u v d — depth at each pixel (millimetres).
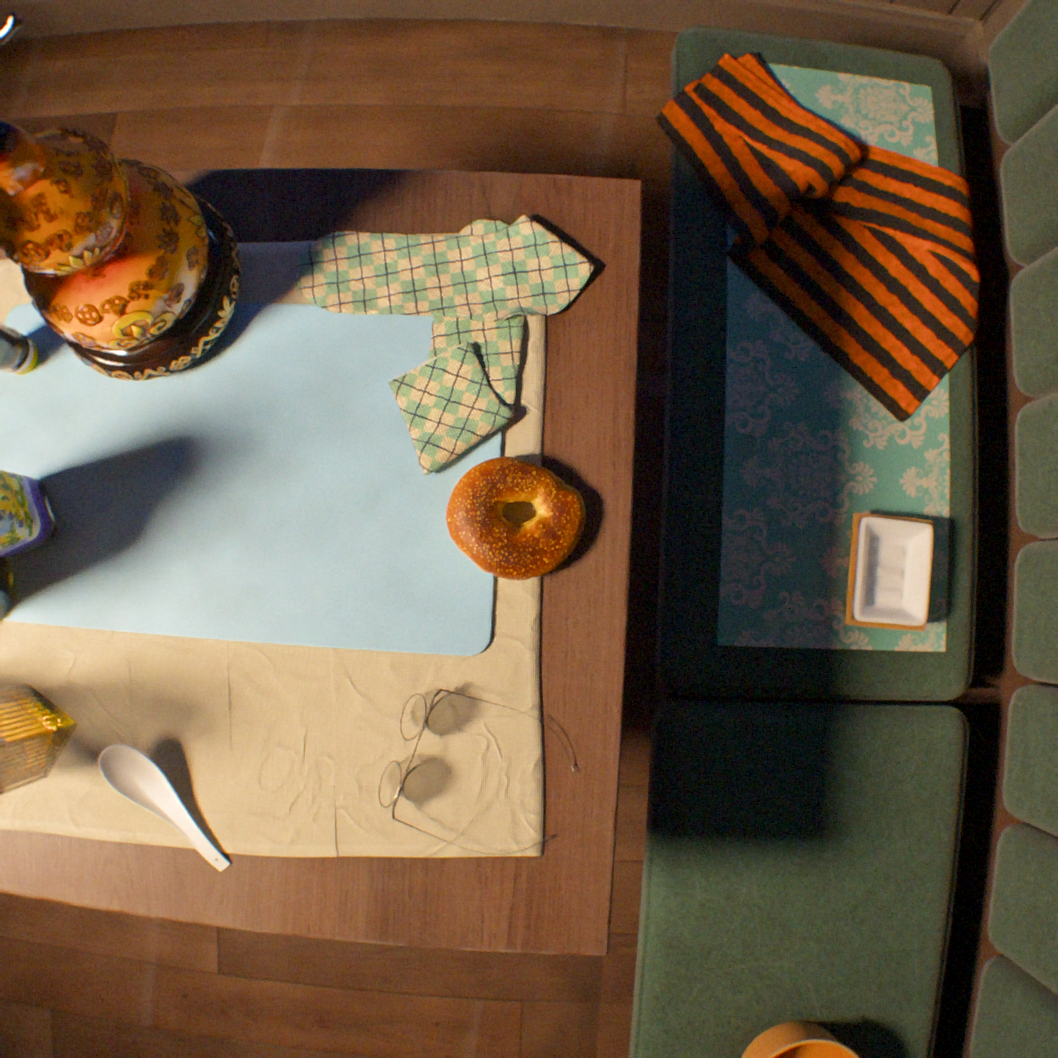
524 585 743
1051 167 904
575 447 753
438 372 740
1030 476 964
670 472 1058
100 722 729
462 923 724
